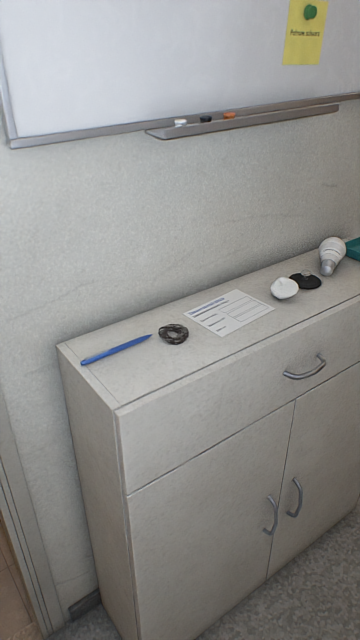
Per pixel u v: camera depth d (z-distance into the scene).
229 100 0.824
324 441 1.153
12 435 0.868
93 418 0.781
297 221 1.096
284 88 0.885
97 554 1.121
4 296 0.748
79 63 0.651
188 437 0.807
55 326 0.829
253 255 1.057
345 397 1.113
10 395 0.837
